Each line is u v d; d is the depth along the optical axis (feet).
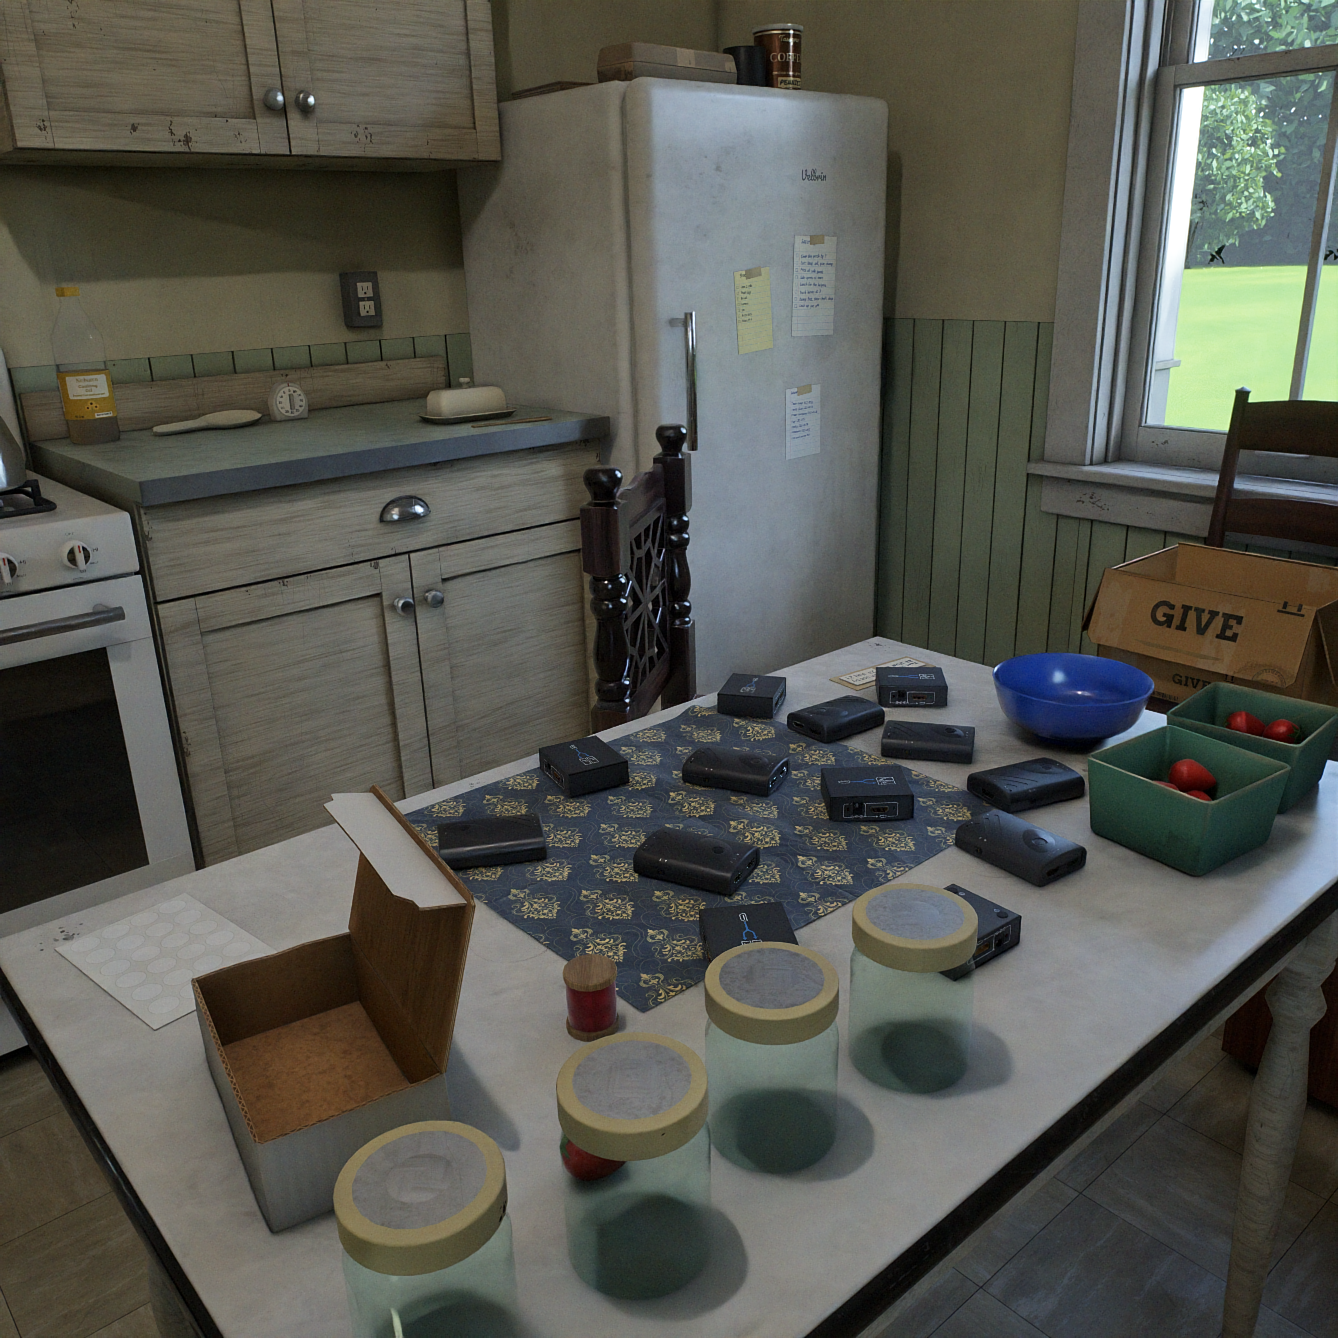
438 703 7.476
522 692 7.928
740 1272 1.857
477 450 7.108
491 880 3.035
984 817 3.143
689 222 7.364
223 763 6.655
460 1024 2.477
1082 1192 5.267
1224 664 6.334
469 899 1.985
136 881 6.334
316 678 6.908
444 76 7.520
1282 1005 3.595
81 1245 5.147
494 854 3.084
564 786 3.489
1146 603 6.674
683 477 6.523
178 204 7.620
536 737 8.099
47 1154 5.681
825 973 2.052
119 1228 5.231
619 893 2.955
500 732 7.886
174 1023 2.509
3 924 5.935
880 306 8.714
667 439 6.475
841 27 9.144
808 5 9.325
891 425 9.714
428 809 3.435
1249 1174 3.838
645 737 3.896
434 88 7.496
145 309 7.640
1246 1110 5.728
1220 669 6.347
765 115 7.561
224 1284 1.864
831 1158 2.083
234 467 6.203
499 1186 1.605
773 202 7.781
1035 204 8.292
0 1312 4.828
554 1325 1.775
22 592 5.651
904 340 9.413
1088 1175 5.361
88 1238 5.182
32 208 7.094
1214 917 2.780
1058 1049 2.345
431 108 7.514
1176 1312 4.667
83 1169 5.580
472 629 7.544
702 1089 1.778
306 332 8.368
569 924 2.825
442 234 8.871
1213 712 3.631
